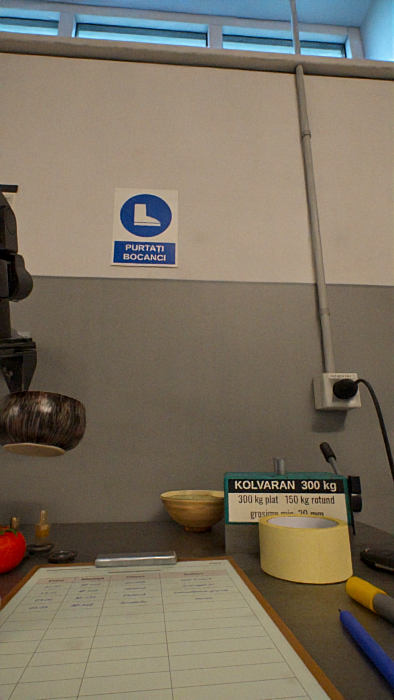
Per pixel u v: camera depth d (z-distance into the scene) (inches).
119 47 37.06
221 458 28.55
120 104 36.63
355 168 36.78
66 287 31.21
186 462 28.27
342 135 37.75
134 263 32.14
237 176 35.46
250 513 18.87
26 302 30.60
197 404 29.49
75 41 36.75
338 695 7.60
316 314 32.32
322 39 53.19
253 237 33.85
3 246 17.85
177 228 33.36
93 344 30.11
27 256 31.67
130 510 27.10
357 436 29.80
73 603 12.12
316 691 7.66
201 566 15.87
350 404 28.21
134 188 34.11
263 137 36.91
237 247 33.45
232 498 19.14
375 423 30.19
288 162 36.35
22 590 13.27
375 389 30.95
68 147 34.85
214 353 30.69
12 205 32.70
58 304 30.77
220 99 37.76
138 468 27.89
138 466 27.93
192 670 8.41
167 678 8.12
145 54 37.64
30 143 34.65
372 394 24.42
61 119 35.62
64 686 7.87
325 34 52.56
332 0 50.16
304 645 9.76
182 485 27.82
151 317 31.09
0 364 19.96
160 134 36.05
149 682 7.99
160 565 16.04
